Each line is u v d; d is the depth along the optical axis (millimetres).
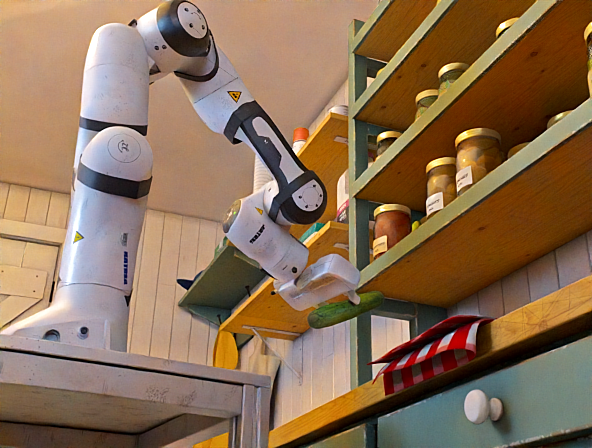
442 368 937
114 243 1202
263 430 1031
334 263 1564
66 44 2762
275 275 1590
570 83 1535
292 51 2755
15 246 3608
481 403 839
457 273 1748
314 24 2625
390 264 1715
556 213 1471
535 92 1562
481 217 1494
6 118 3200
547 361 799
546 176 1347
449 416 944
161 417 1239
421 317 1916
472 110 1622
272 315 2669
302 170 1517
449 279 1782
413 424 1017
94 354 957
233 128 1513
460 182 1552
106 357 963
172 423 1236
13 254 3590
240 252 3113
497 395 864
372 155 2305
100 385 950
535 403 805
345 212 2189
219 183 3643
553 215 1479
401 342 2146
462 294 1864
